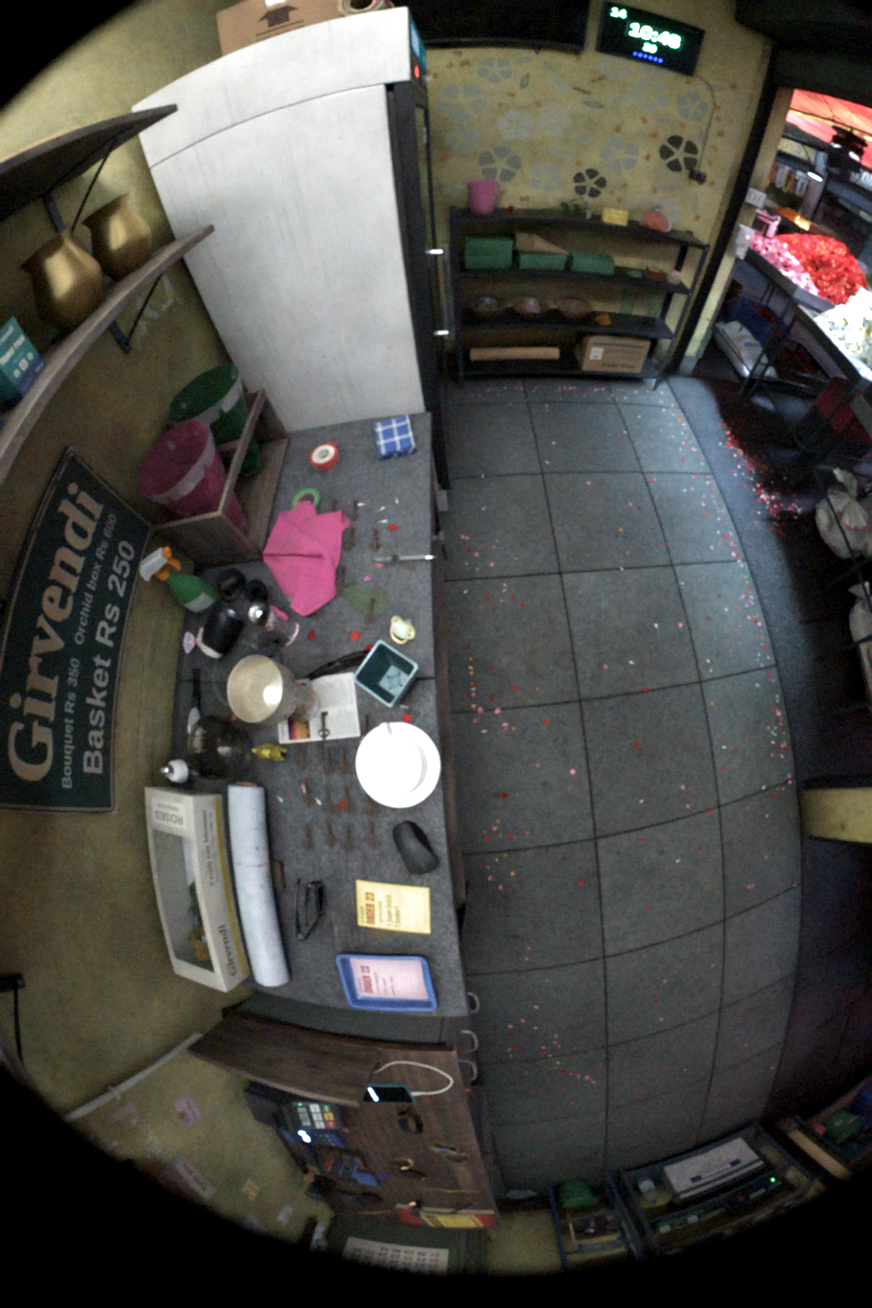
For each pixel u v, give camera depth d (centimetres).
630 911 114.8
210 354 80.8
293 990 44.6
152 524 64.9
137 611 60.6
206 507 66.7
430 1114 31.9
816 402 195.1
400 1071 39.0
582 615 164.2
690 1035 82.5
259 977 40.2
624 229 127.6
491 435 203.6
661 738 143.7
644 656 157.4
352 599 79.5
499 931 112.4
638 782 136.8
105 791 40.9
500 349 207.7
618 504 187.5
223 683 72.3
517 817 131.7
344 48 19.0
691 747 141.9
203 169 34.7
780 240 161.4
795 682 151.7
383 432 95.7
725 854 122.3
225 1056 24.9
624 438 206.3
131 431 56.0
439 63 57.3
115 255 27.4
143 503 62.7
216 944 40.3
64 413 36.1
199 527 66.4
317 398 110.0
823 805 112.7
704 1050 76.2
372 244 67.5
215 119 24.2
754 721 145.3
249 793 56.8
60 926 17.3
